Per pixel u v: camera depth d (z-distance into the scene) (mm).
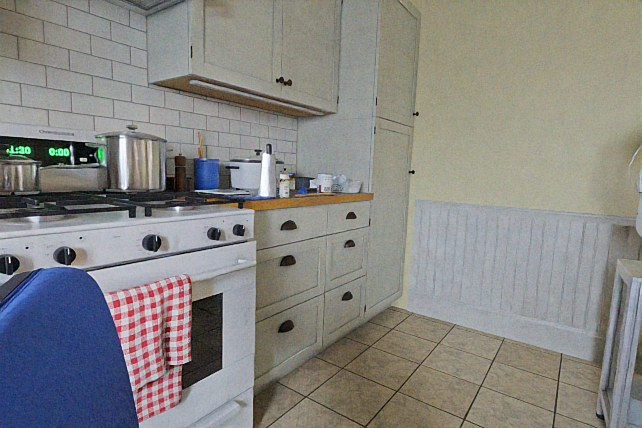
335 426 1463
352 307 2136
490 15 2244
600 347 2034
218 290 1144
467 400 1666
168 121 1700
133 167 1257
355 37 2138
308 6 1945
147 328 878
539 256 2186
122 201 1068
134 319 848
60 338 298
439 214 2527
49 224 815
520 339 2274
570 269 2098
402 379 1814
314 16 1994
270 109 2201
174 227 1013
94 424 257
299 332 1733
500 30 2218
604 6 1920
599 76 1955
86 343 323
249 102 1990
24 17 1238
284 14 1794
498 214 2306
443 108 2459
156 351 900
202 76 1457
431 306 2604
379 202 2281
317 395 1661
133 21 1527
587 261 2047
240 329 1239
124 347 838
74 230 809
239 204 1258
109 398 302
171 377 1004
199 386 1122
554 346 2167
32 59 1268
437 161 2512
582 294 2073
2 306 304
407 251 2698
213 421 1147
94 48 1420
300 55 1933
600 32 1938
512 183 2246
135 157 1256
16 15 1221
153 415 974
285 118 2351
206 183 1739
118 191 1258
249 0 1618
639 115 1872
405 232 2660
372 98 2104
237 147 2053
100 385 298
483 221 2359
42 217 849
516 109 2201
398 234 2578
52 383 242
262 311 1494
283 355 1651
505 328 2321
